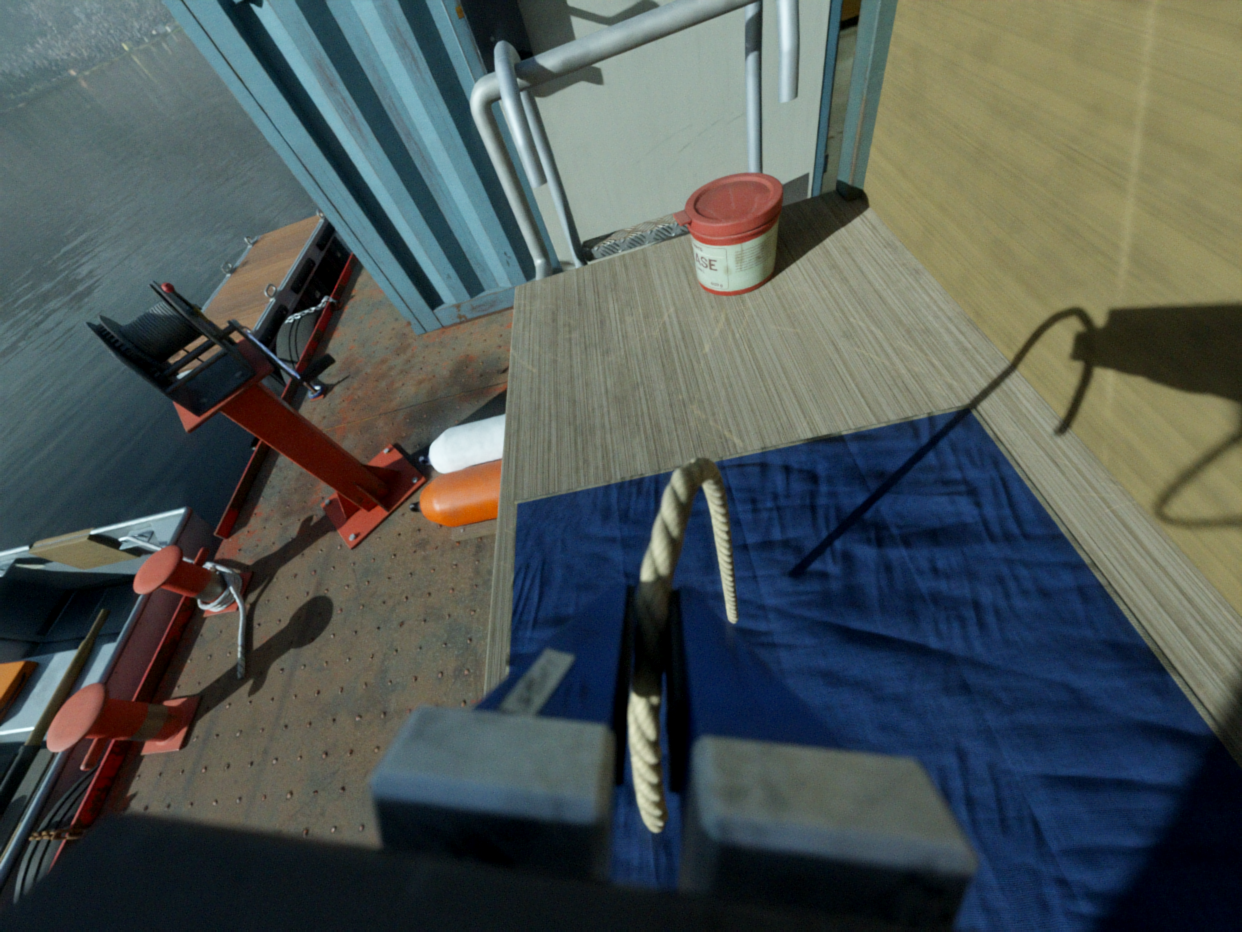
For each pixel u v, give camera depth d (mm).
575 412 492
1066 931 212
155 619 1849
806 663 301
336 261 3999
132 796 1252
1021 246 349
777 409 424
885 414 391
